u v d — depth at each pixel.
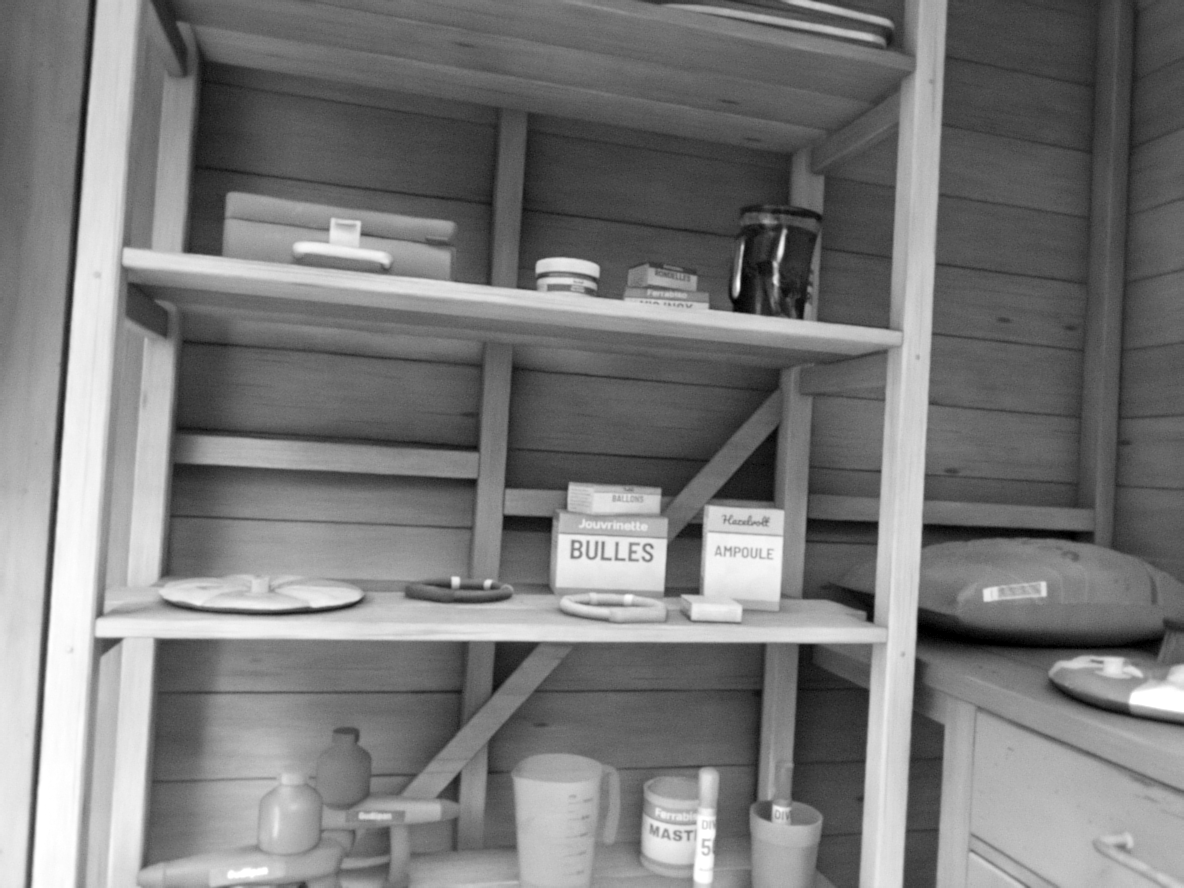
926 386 1.104
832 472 1.494
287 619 0.925
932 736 1.539
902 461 1.095
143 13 0.896
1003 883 0.972
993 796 0.997
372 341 1.306
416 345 1.322
